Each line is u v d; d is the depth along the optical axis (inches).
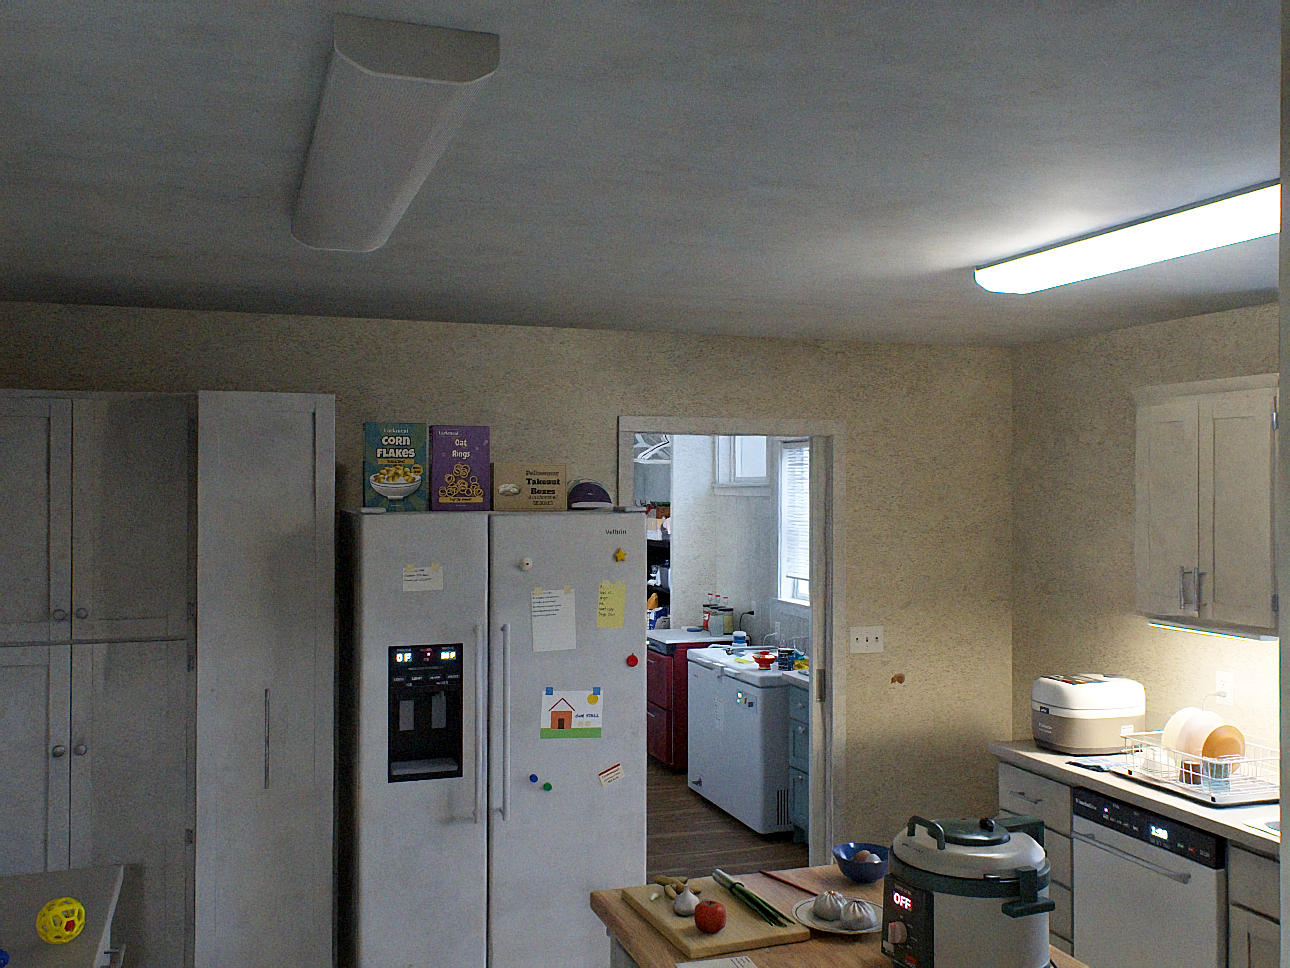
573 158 86.89
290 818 144.79
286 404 144.39
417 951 142.66
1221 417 146.91
